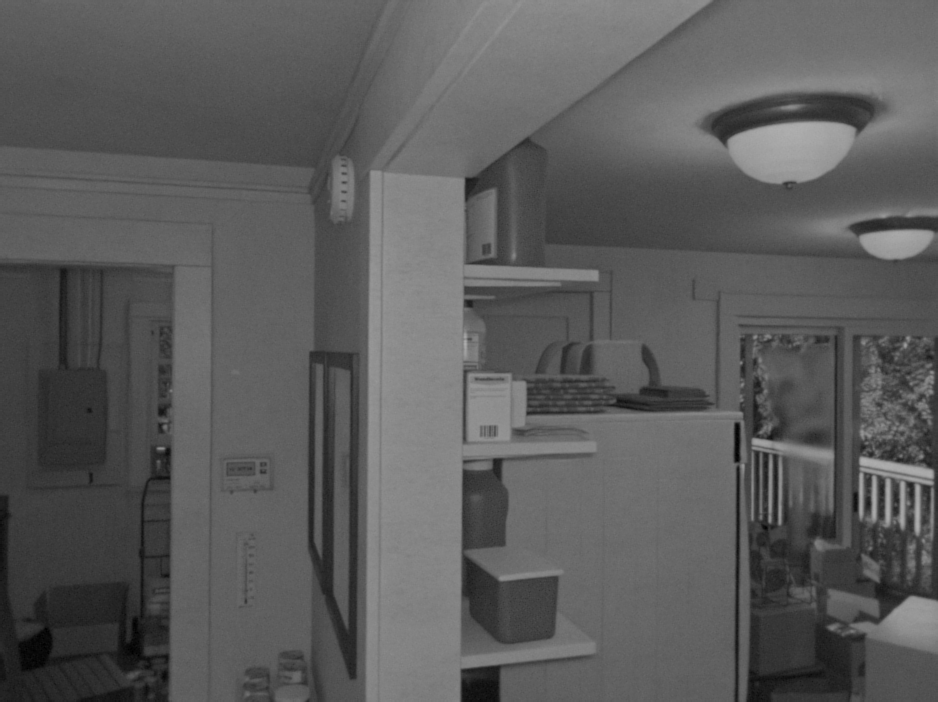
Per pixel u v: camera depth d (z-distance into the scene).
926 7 1.156
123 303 4.881
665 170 2.216
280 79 1.489
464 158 1.038
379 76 1.036
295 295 2.208
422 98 0.809
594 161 2.117
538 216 1.291
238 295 2.165
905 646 2.589
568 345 2.346
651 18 0.596
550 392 1.819
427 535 1.147
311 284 2.220
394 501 1.133
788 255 4.151
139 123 1.790
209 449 2.125
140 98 1.610
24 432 4.728
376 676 1.132
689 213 2.906
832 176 2.275
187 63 1.409
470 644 1.265
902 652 2.595
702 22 1.215
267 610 2.187
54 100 1.627
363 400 1.169
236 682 2.093
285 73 1.456
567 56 0.674
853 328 4.311
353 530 1.290
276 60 1.391
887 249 3.053
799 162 1.638
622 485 1.808
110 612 4.814
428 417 1.147
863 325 4.317
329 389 1.655
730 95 1.561
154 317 4.931
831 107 1.565
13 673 2.913
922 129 1.788
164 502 4.931
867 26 1.225
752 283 4.096
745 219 3.028
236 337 2.164
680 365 3.978
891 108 1.636
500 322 3.723
